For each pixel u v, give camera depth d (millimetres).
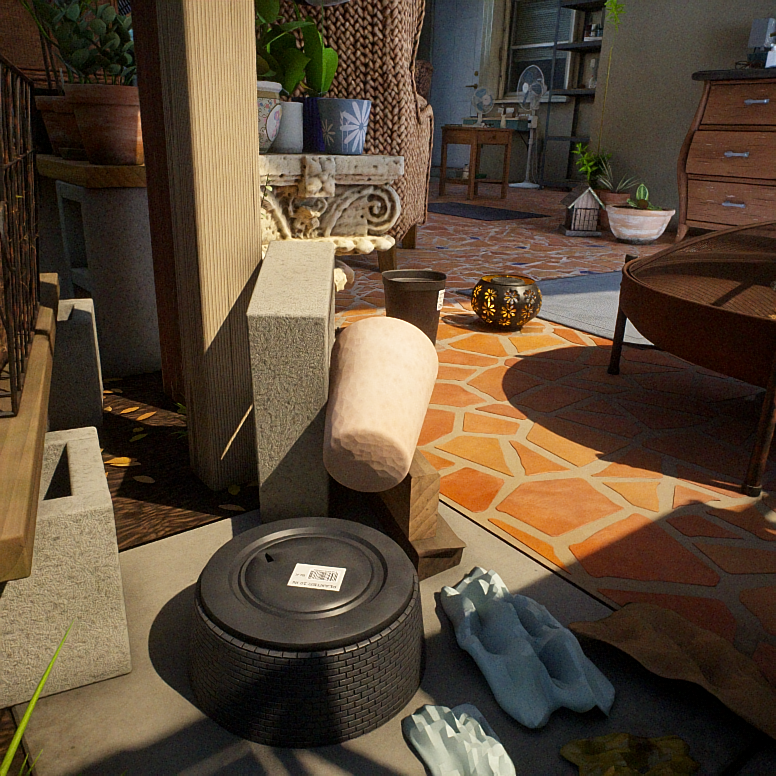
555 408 1387
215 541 903
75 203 1457
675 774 587
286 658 586
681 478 1116
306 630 601
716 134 3331
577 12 6958
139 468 1086
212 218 900
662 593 832
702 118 3429
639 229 3531
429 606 793
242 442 1029
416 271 1802
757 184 3249
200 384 984
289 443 873
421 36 8837
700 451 1216
